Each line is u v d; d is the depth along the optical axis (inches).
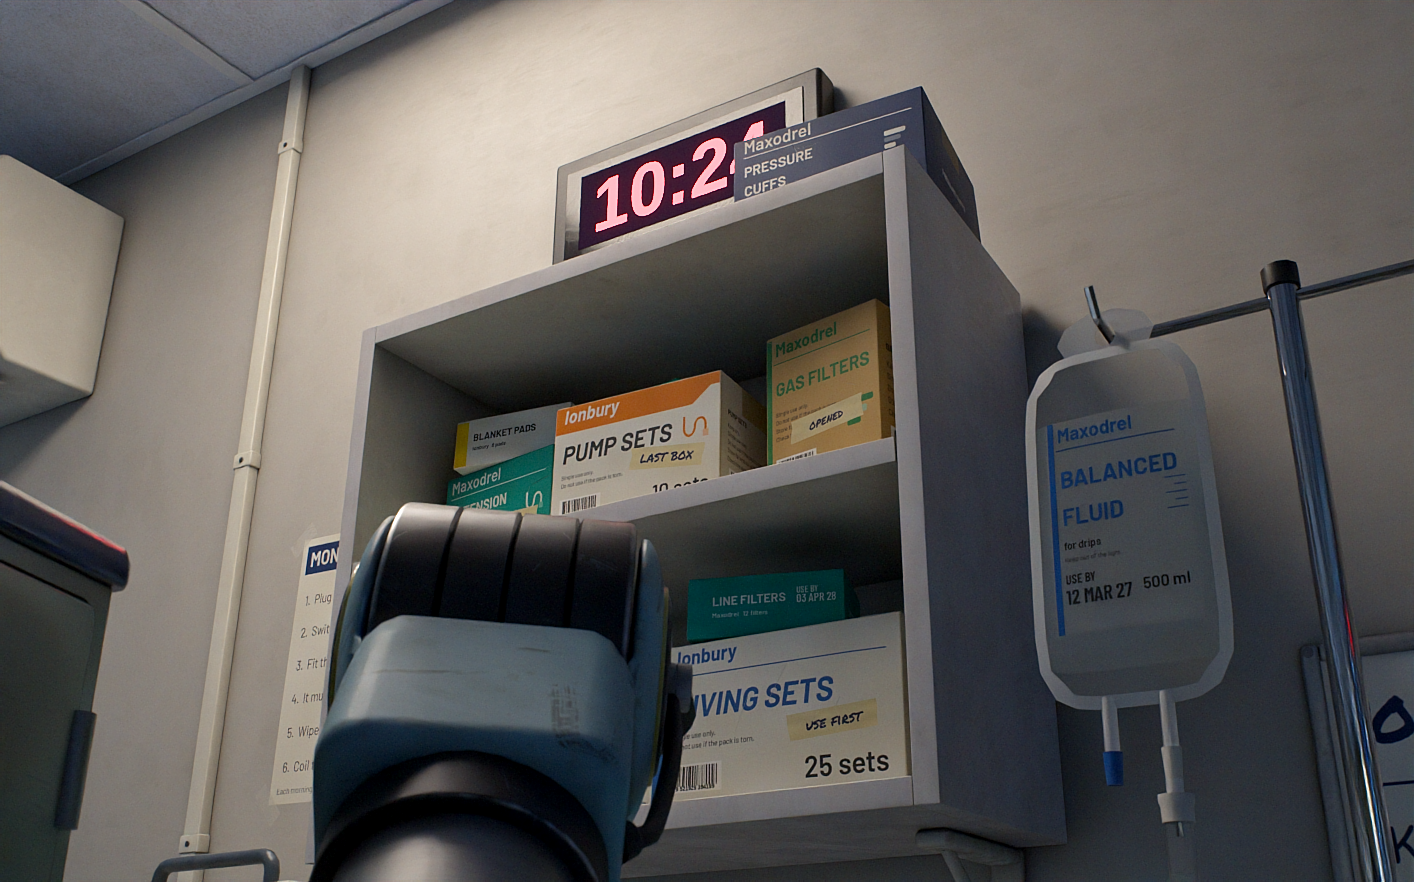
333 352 64.58
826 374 40.03
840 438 38.99
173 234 75.06
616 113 59.63
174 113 76.84
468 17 67.36
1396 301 39.82
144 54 72.14
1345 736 27.14
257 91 74.78
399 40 69.77
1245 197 43.26
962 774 33.02
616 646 15.20
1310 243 41.70
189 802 58.96
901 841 38.25
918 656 32.88
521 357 48.28
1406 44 42.10
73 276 74.29
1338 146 42.20
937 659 32.95
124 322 74.83
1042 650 29.67
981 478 38.59
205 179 75.13
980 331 41.13
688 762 37.16
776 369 41.42
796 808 33.29
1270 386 40.95
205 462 67.05
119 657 65.72
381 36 70.71
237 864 48.83
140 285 75.17
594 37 61.98
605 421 42.58
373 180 67.19
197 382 69.51
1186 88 45.56
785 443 40.33
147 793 61.54
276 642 60.25
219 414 67.69
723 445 40.41
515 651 14.50
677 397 41.57
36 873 14.27
